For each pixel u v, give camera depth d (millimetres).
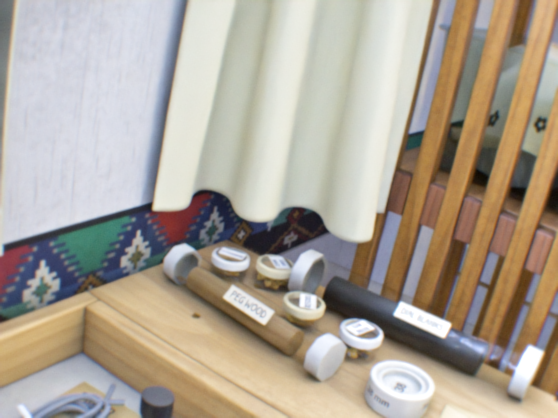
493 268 1435
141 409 448
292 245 929
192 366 536
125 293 617
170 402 446
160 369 546
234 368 545
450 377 589
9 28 404
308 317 604
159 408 441
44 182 537
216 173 706
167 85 616
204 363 543
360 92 614
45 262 569
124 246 649
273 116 625
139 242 665
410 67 683
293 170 695
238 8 632
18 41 466
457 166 704
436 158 718
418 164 729
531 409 561
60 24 491
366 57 602
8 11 401
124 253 652
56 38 493
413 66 683
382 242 1203
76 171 563
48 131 522
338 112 669
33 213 539
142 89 591
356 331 585
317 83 664
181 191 647
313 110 676
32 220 541
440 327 591
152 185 650
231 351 566
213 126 680
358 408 525
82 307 584
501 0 639
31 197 531
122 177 612
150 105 607
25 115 497
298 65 613
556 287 668
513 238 685
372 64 600
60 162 544
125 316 585
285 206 709
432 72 1114
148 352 549
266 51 612
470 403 556
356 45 635
